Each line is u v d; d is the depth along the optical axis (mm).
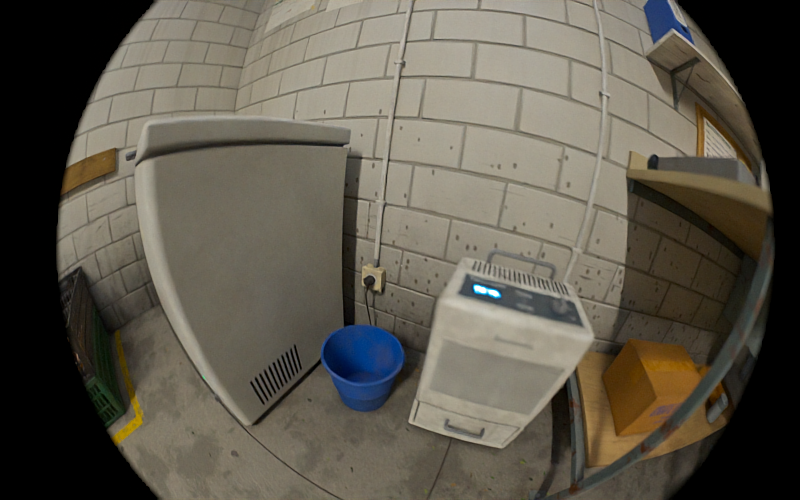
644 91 354
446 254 784
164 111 521
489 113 594
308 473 390
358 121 744
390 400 714
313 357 753
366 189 815
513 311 401
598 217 563
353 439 543
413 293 879
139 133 421
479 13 468
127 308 498
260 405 497
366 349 779
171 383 425
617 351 635
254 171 397
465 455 523
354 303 1014
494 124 600
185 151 243
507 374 422
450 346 448
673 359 343
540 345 377
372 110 712
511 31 464
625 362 450
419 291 872
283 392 604
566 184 576
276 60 773
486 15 465
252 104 910
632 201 498
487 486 408
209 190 307
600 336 653
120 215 436
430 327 908
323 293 750
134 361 361
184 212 265
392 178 767
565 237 622
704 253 376
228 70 780
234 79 855
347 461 464
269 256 499
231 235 382
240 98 930
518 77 521
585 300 648
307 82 759
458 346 440
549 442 532
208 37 507
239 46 745
